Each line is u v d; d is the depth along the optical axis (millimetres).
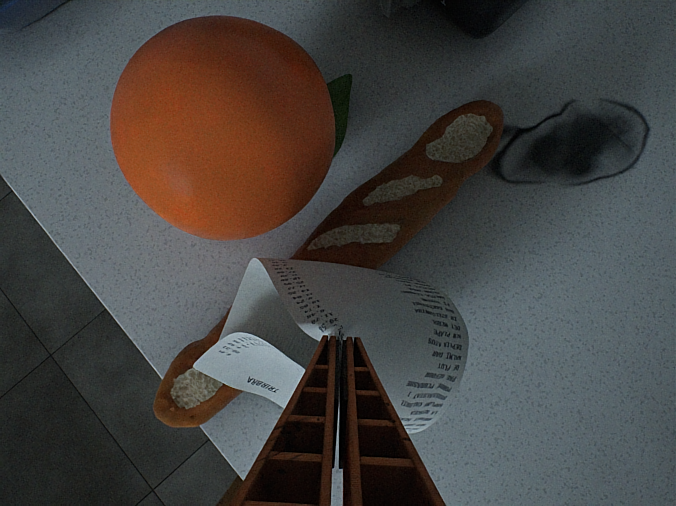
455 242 244
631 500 221
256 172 158
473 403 230
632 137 252
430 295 171
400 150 253
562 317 236
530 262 242
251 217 172
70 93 262
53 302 1144
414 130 255
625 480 223
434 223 246
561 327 236
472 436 227
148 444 1084
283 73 157
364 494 72
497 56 262
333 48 264
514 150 252
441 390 156
